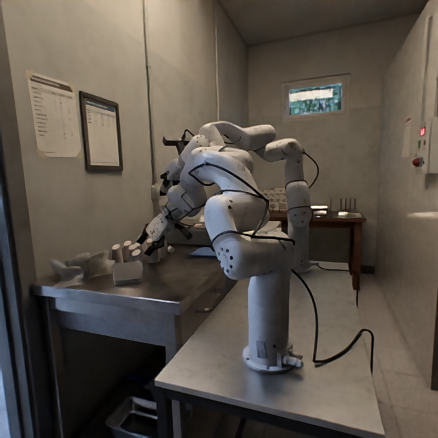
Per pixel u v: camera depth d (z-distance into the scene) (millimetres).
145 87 1710
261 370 668
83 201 1292
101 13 1368
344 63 3439
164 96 1911
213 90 2724
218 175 752
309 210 1258
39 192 1091
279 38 3606
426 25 1811
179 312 851
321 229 3801
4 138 953
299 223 1268
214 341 807
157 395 663
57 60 1151
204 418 1286
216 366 699
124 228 1562
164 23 1891
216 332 854
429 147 1613
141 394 1442
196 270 1143
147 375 1581
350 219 3058
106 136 1411
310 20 3211
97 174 1368
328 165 3661
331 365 689
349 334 819
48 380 1127
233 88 3297
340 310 966
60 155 1173
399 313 2397
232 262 607
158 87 1841
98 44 1354
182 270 1148
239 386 629
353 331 834
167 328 897
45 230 1119
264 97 3799
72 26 1216
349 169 3587
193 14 2290
